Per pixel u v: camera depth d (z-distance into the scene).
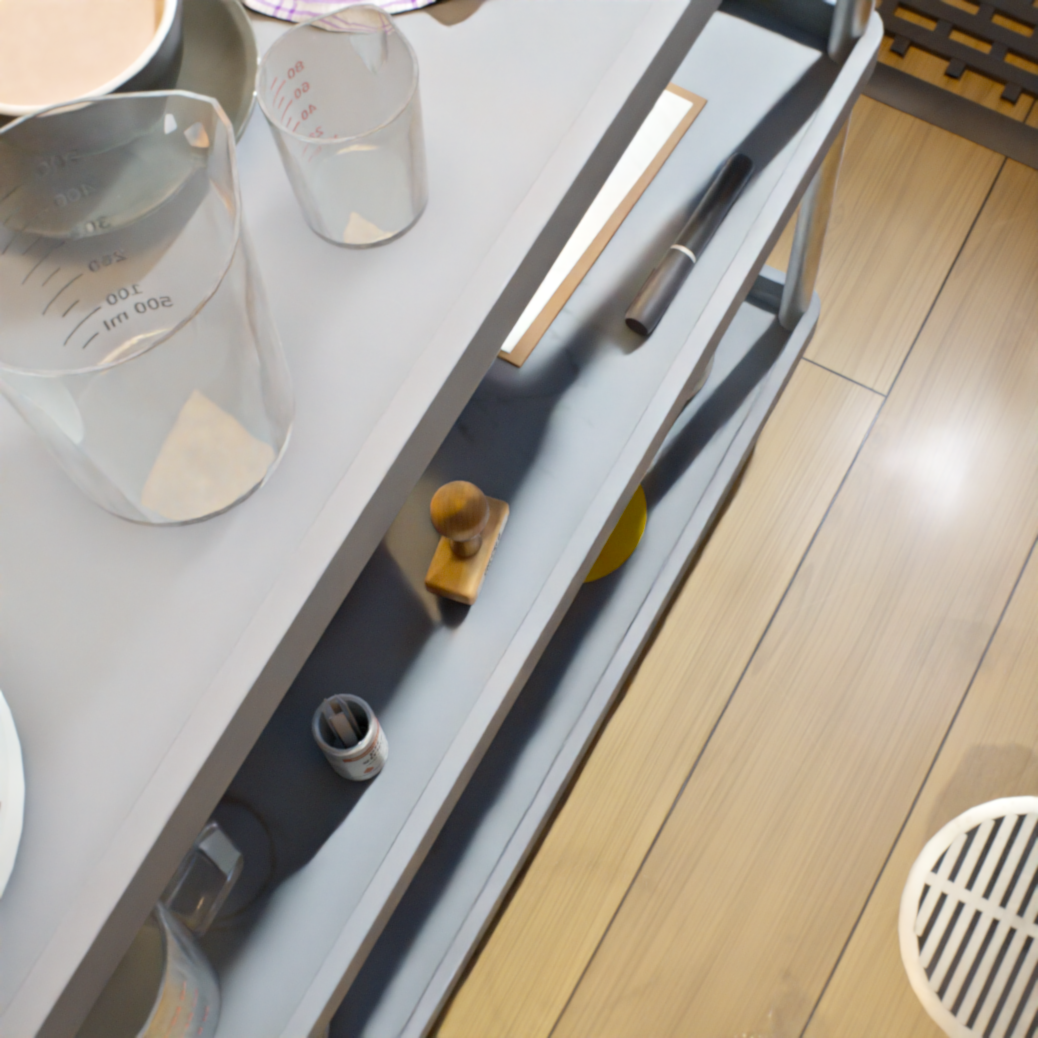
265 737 0.897
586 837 1.363
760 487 1.481
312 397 0.574
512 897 1.346
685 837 1.360
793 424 1.505
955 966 1.308
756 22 1.076
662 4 0.602
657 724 1.399
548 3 0.639
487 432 0.964
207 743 0.497
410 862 0.846
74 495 0.563
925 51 1.664
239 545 0.553
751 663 1.417
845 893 1.336
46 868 0.512
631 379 0.974
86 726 0.530
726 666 1.417
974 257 1.567
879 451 1.491
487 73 0.626
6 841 0.496
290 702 0.904
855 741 1.386
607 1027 1.302
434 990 1.160
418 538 0.940
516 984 1.318
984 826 1.351
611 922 1.335
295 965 0.848
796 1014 1.299
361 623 0.921
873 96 1.644
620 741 1.395
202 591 0.547
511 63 0.628
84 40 0.568
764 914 1.332
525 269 0.569
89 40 0.568
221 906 0.861
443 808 0.860
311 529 0.524
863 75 1.034
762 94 1.052
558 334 0.988
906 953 1.313
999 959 1.308
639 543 1.318
